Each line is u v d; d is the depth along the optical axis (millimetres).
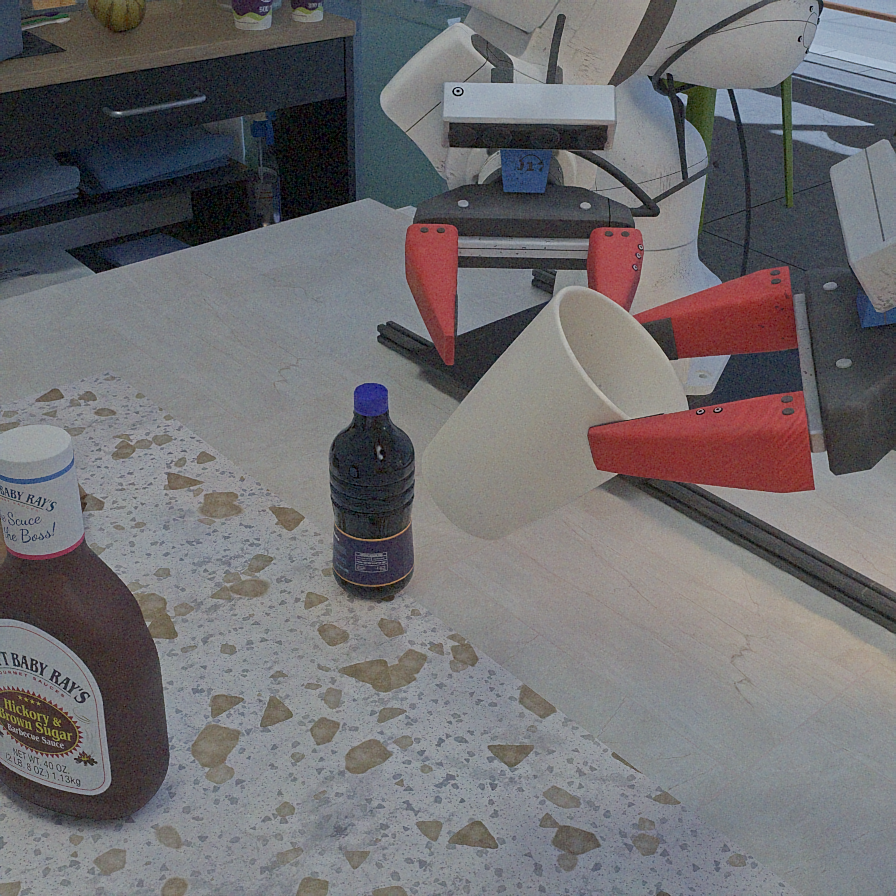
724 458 445
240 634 844
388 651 832
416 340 1203
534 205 633
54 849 683
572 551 937
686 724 780
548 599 886
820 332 472
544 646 842
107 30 1980
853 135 4560
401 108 664
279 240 1467
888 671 827
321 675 810
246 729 766
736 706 795
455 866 679
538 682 811
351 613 866
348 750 753
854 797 730
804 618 874
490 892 665
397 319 1285
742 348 534
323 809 712
